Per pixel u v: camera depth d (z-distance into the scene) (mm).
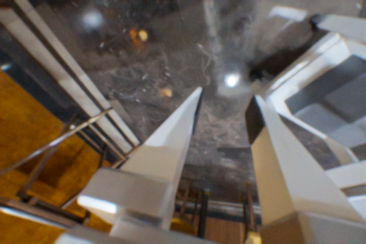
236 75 740
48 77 1037
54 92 1137
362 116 432
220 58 699
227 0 550
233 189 1649
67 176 1247
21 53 938
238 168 1329
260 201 62
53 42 832
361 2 482
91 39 771
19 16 768
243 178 1433
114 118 1205
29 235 1001
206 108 928
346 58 419
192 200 2204
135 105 1046
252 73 716
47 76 1032
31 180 695
